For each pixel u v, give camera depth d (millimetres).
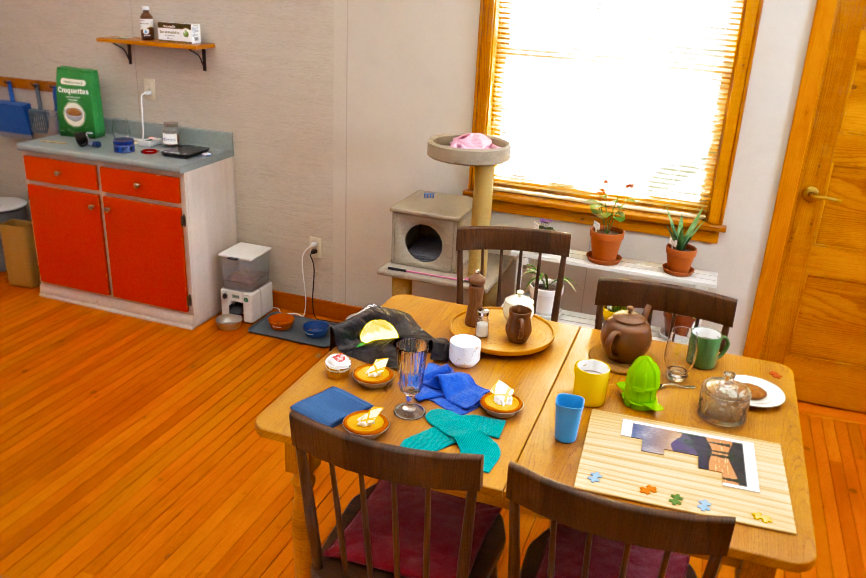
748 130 3178
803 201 3273
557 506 1443
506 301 2299
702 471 1709
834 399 3507
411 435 1801
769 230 3275
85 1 4056
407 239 3619
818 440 3273
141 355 3694
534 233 2866
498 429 1834
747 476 1695
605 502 1390
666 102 3291
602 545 1885
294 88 3814
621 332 2118
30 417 3151
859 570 2537
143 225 3860
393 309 2318
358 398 1934
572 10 3293
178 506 2686
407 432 1812
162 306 3995
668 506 1589
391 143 3737
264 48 3796
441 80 3549
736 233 3332
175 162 3728
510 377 2083
